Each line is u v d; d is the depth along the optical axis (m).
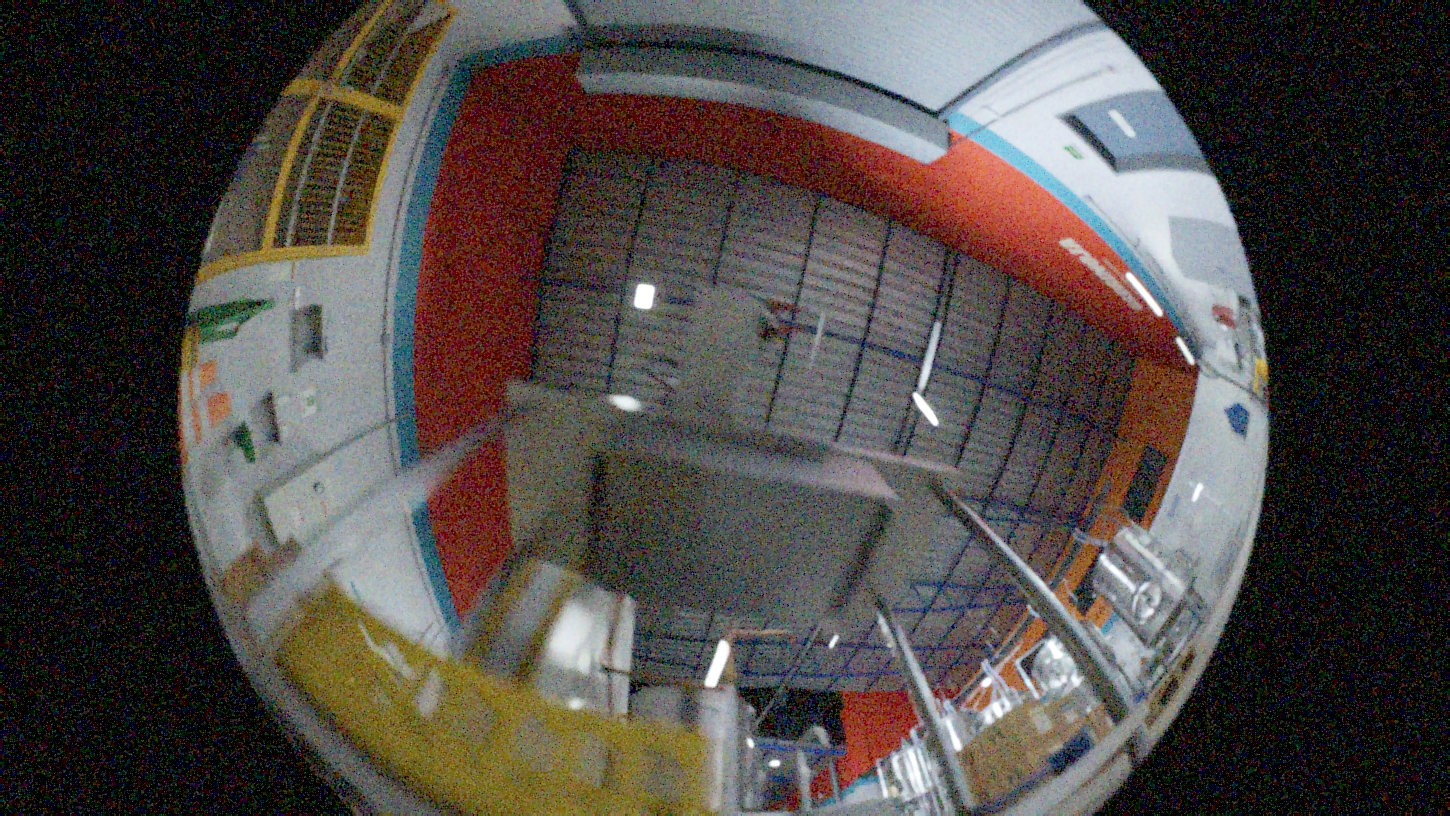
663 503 0.584
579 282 5.197
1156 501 4.311
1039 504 7.138
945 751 0.381
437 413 3.573
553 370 6.014
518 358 5.475
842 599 0.658
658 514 0.591
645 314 5.882
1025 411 6.485
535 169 4.056
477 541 4.819
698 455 0.571
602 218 5.297
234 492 0.696
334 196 1.011
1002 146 2.125
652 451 0.548
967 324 6.269
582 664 0.961
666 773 0.474
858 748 7.178
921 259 5.942
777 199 5.449
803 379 6.473
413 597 3.089
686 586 0.638
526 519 0.760
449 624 3.856
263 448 1.079
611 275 5.649
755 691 9.379
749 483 0.572
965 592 8.012
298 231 1.027
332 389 1.865
